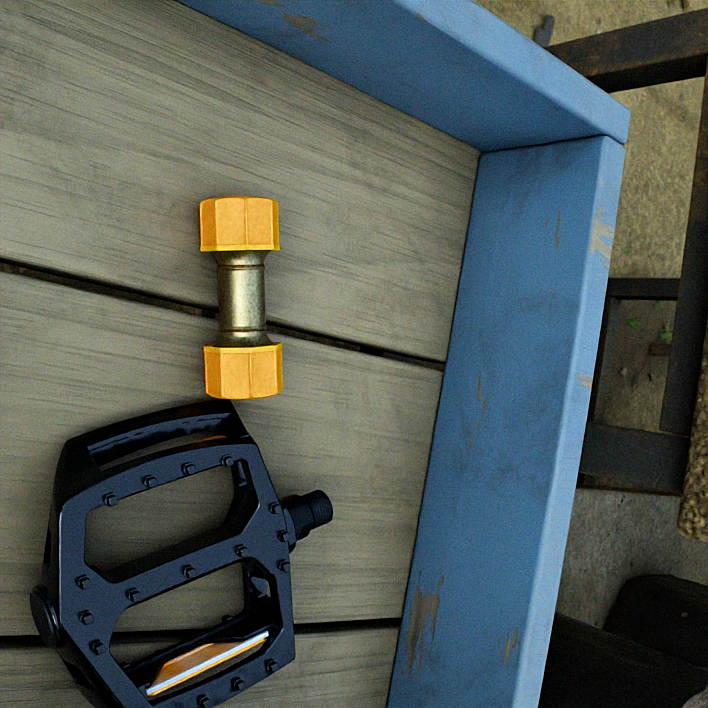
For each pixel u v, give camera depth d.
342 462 0.357
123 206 0.284
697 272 0.432
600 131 0.345
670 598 0.732
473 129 0.371
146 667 0.289
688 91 2.040
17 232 0.260
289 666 0.344
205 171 0.304
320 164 0.339
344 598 0.362
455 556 0.366
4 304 0.259
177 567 0.280
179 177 0.297
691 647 0.690
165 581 0.278
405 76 0.324
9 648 0.267
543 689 0.542
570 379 0.338
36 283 0.266
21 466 0.266
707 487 0.382
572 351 0.339
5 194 0.257
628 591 0.766
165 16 0.289
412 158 0.373
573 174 0.354
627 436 0.447
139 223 0.288
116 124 0.280
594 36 0.513
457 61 0.301
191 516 0.309
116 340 0.286
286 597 0.310
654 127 1.934
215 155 0.306
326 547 0.354
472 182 0.400
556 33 1.667
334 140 0.343
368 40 0.297
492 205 0.388
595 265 0.343
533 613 0.331
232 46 0.308
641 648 0.549
